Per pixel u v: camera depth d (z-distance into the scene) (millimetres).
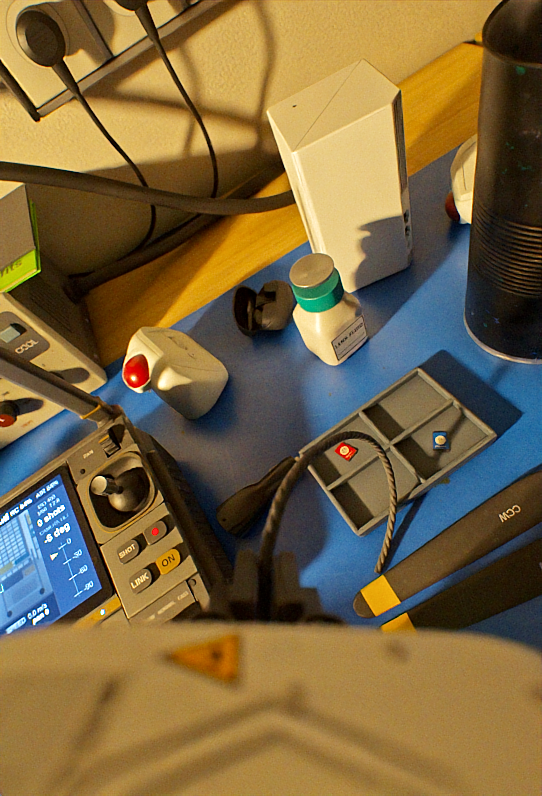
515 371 306
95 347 486
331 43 507
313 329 328
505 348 303
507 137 191
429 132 490
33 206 449
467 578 248
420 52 558
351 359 363
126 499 295
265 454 345
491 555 253
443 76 540
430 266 385
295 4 465
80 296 507
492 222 233
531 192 200
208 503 340
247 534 315
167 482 299
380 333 366
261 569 135
